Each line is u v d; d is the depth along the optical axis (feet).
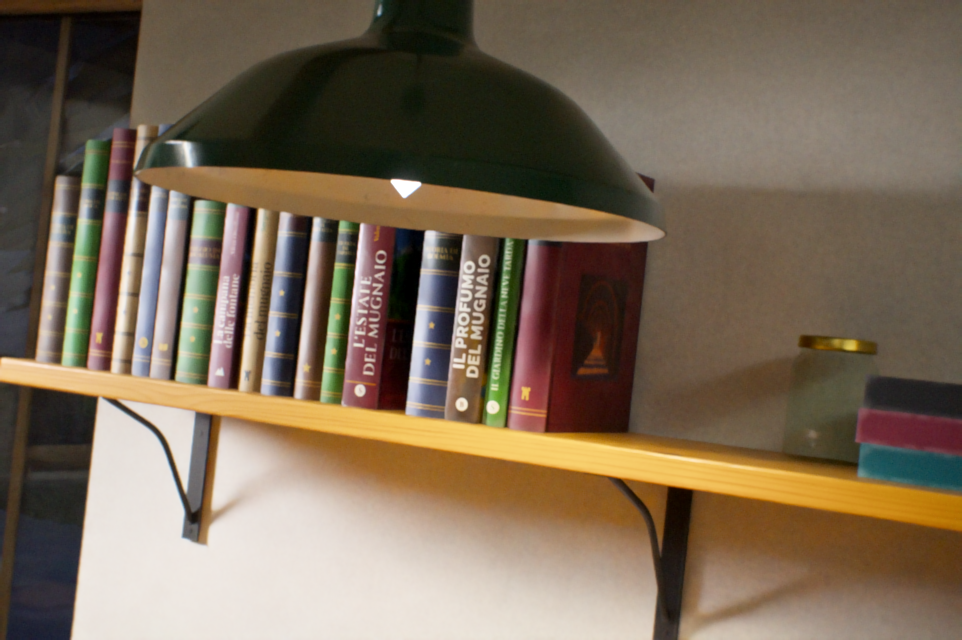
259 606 5.074
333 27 5.083
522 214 3.442
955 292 3.932
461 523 4.677
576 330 3.948
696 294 4.316
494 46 4.738
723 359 4.259
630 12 4.493
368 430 4.001
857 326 4.063
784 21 4.234
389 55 2.653
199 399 4.321
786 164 4.201
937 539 3.911
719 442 4.247
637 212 2.679
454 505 4.695
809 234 4.152
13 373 4.736
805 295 4.145
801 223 4.166
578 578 4.451
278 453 5.077
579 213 3.329
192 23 5.424
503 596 4.580
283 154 2.463
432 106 2.542
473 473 4.667
